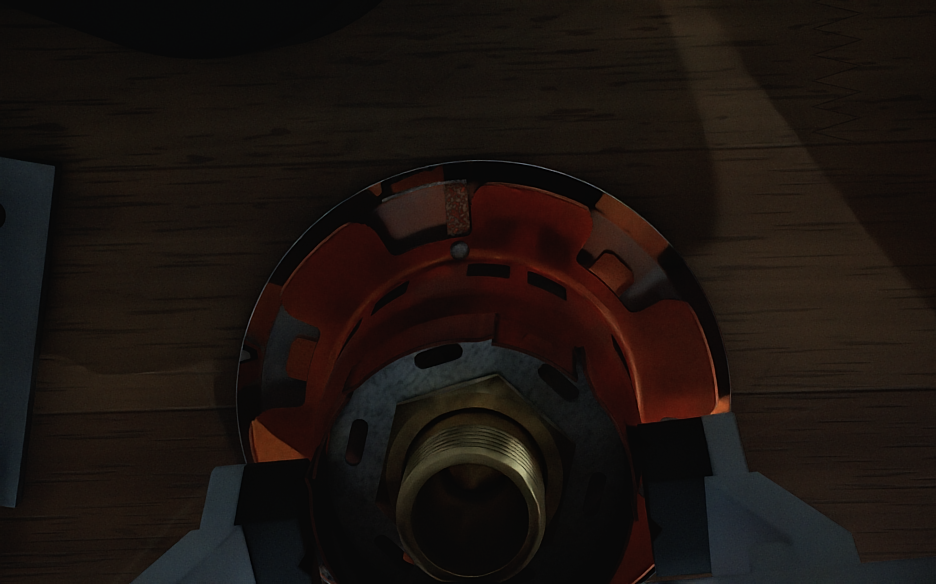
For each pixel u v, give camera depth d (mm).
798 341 292
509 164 285
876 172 286
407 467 244
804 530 231
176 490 302
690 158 287
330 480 259
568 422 256
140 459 301
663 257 288
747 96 284
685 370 286
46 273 293
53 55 287
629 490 253
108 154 290
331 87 287
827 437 295
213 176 290
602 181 288
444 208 289
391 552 282
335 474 259
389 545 284
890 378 293
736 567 246
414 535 237
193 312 295
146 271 294
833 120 284
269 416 290
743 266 290
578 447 257
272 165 290
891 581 209
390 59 285
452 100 286
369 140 288
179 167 290
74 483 302
